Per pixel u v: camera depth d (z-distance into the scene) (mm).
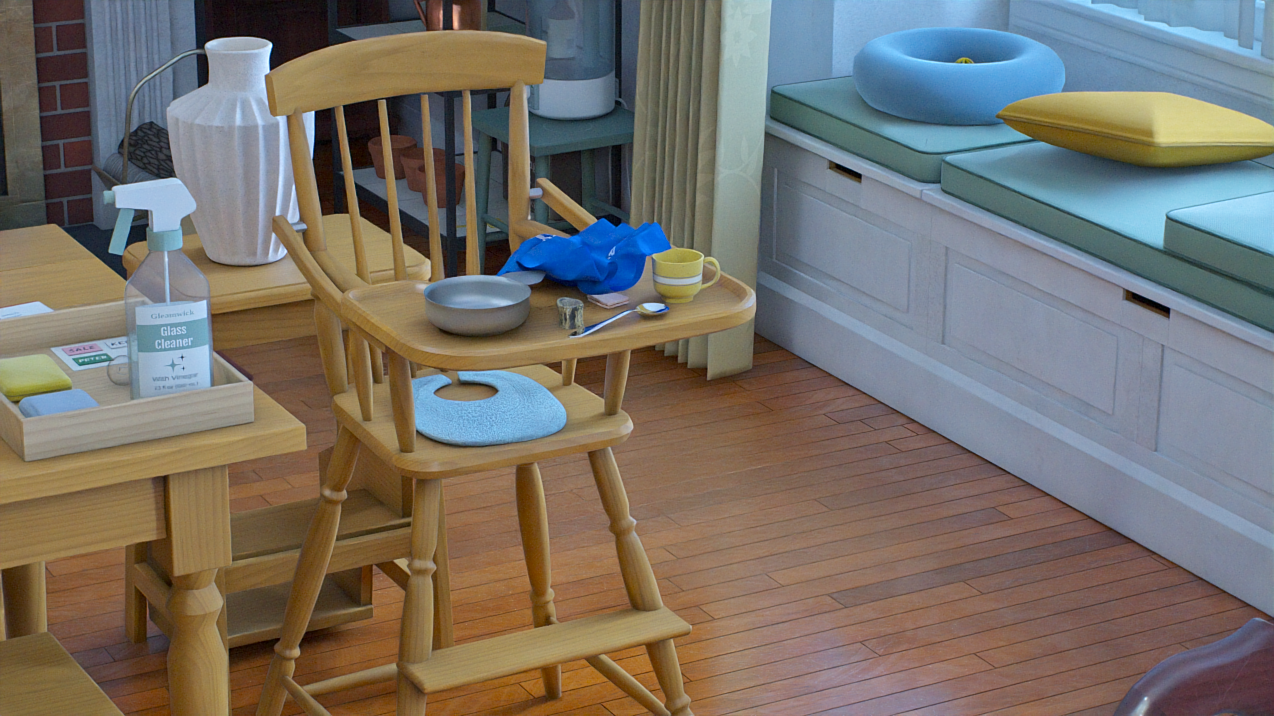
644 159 5480
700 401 5270
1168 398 4542
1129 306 4583
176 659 3123
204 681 3126
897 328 5201
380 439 3509
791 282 5510
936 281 5064
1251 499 4399
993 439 4962
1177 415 4521
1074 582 4495
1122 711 1775
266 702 3839
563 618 4359
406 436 3452
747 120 5218
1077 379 4741
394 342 3234
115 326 3276
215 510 3068
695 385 5352
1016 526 4710
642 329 3254
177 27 6289
